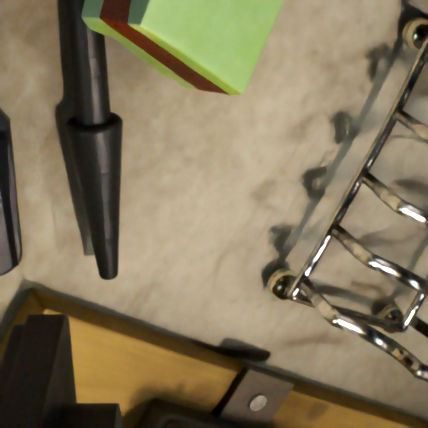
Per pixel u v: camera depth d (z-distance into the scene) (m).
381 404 0.498
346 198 0.406
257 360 0.445
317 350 0.460
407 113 0.392
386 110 0.418
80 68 0.333
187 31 0.307
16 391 0.115
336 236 0.404
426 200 0.451
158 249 0.395
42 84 0.343
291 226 0.421
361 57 0.400
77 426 0.123
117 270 0.371
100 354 0.380
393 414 0.494
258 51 0.326
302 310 0.444
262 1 0.323
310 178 0.414
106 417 0.125
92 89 0.336
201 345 0.426
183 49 0.308
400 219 0.448
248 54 0.324
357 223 0.437
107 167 0.346
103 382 0.387
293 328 0.447
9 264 0.365
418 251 0.463
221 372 0.413
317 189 0.419
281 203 0.413
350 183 0.406
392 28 0.401
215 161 0.389
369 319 0.441
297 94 0.394
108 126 0.340
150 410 0.398
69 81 0.347
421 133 0.373
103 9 0.312
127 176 0.374
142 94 0.362
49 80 0.343
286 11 0.375
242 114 0.386
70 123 0.344
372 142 0.422
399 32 0.404
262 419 0.430
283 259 0.426
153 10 0.297
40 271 0.374
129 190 0.377
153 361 0.394
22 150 0.350
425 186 0.447
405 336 0.484
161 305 0.407
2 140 0.340
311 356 0.460
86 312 0.382
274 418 0.440
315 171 0.414
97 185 0.349
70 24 0.328
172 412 0.395
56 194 0.364
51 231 0.369
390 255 0.455
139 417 0.403
